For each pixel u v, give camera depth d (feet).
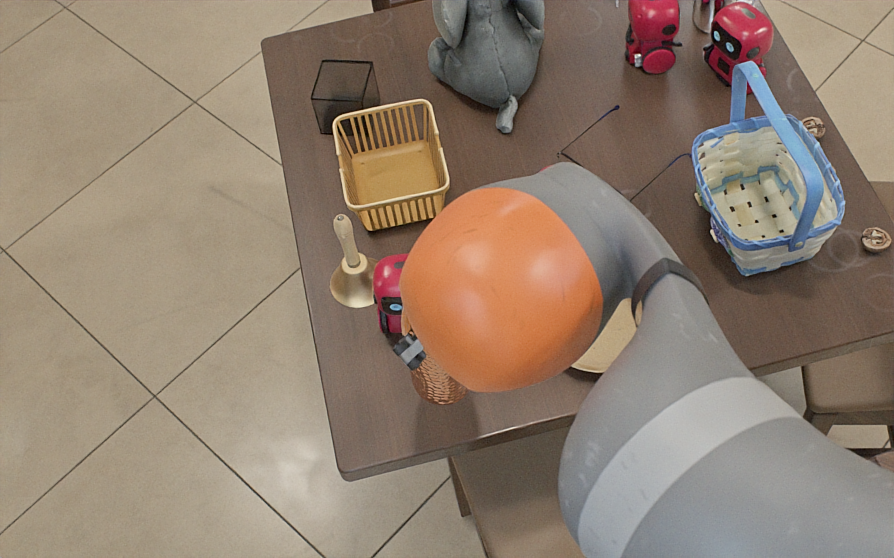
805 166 3.714
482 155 4.873
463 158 4.873
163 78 8.901
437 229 2.070
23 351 7.461
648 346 1.814
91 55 9.139
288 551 6.456
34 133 8.670
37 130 8.686
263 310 7.471
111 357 7.366
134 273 7.760
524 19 5.066
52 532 6.662
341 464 4.067
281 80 5.267
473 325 1.965
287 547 6.472
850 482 1.559
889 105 8.008
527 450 5.059
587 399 1.820
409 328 3.276
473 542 6.384
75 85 8.945
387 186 4.807
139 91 8.829
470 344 1.981
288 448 6.849
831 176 4.143
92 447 6.981
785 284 4.338
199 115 8.606
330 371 4.304
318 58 5.331
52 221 8.117
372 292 4.465
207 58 8.976
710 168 4.476
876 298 4.262
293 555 6.439
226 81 8.798
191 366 7.265
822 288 4.311
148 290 7.662
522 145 4.885
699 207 4.596
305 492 6.665
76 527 6.667
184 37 9.153
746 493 1.572
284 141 5.034
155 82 8.871
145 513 6.681
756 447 1.616
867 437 6.527
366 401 4.211
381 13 5.476
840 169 4.643
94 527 6.657
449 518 6.484
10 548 6.625
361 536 6.469
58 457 6.961
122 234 7.979
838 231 4.461
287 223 7.890
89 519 6.691
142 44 9.155
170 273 7.730
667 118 4.898
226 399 7.094
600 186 2.148
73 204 8.194
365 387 4.247
